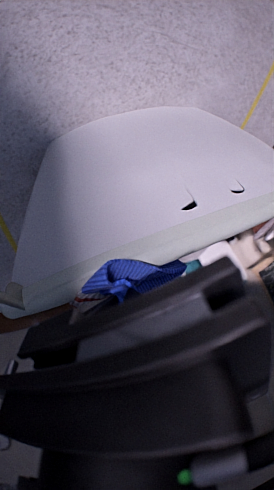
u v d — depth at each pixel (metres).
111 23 0.109
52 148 0.221
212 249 1.337
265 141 0.367
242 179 0.154
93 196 0.158
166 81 0.203
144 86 0.205
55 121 0.213
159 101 0.233
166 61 0.172
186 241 0.127
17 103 0.166
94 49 0.138
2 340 1.608
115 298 0.106
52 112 0.199
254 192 0.146
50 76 0.153
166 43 0.145
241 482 0.654
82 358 0.050
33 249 0.149
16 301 0.116
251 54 0.154
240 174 0.157
